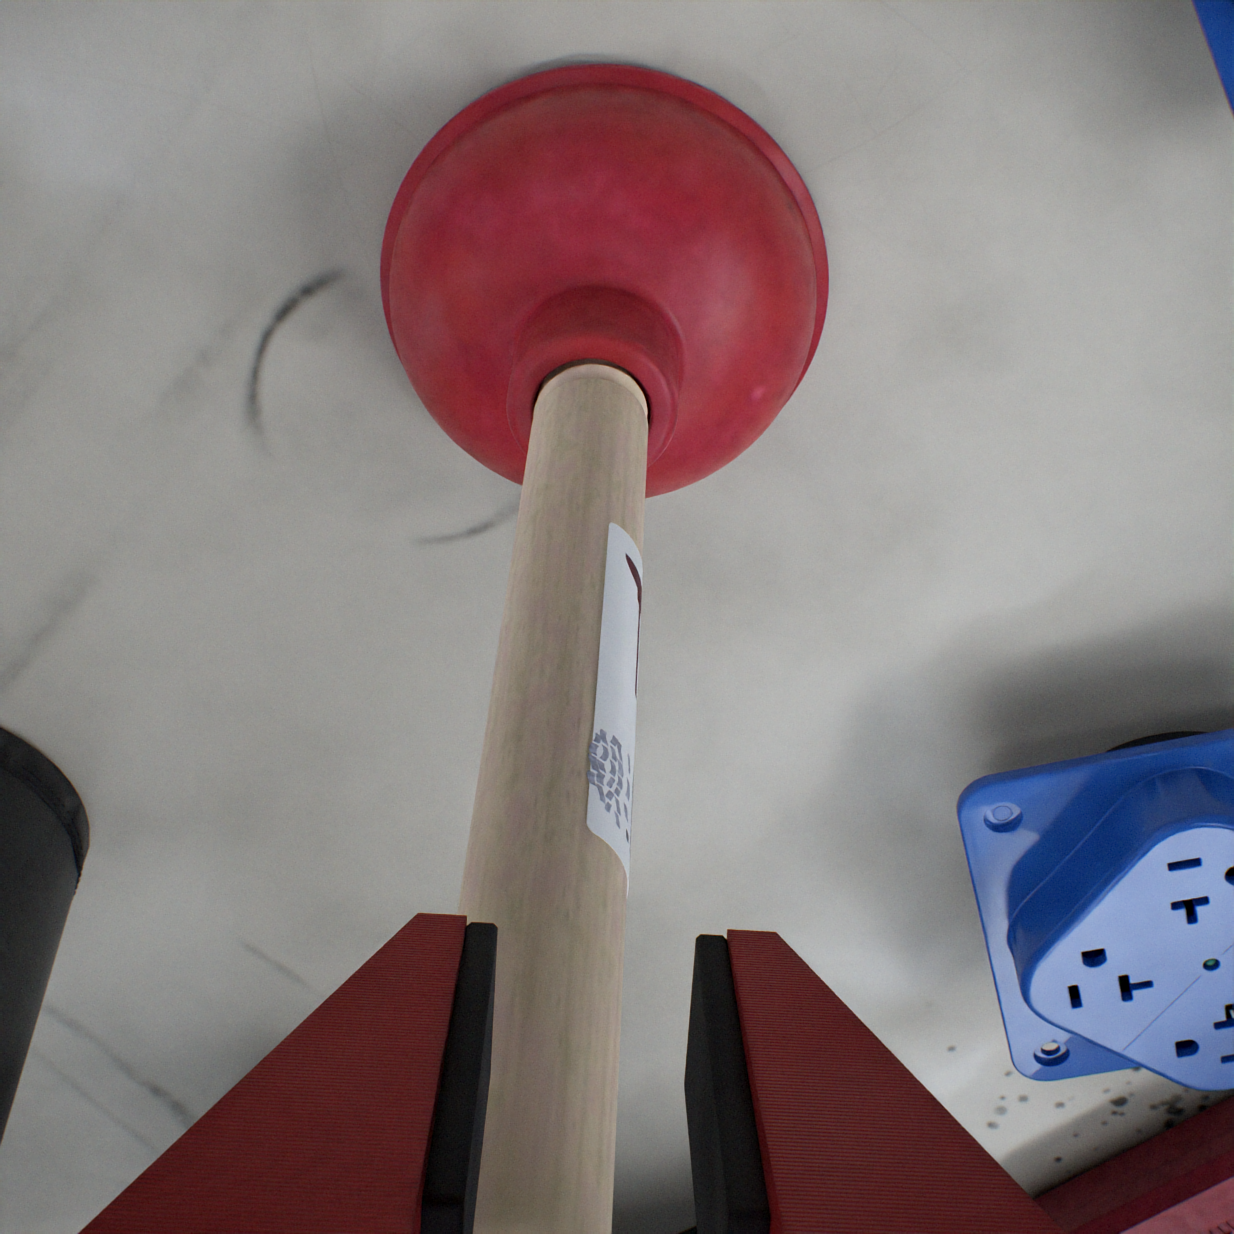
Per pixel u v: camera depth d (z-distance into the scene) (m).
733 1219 0.089
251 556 0.471
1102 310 0.428
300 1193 0.085
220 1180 0.086
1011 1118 0.573
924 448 0.449
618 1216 0.603
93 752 0.507
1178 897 0.458
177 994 0.555
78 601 0.480
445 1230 0.089
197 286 0.432
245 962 0.547
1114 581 0.467
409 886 0.529
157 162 0.416
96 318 0.437
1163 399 0.440
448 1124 0.095
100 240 0.426
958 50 0.397
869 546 0.464
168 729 0.502
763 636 0.479
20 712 0.500
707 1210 0.101
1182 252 0.420
